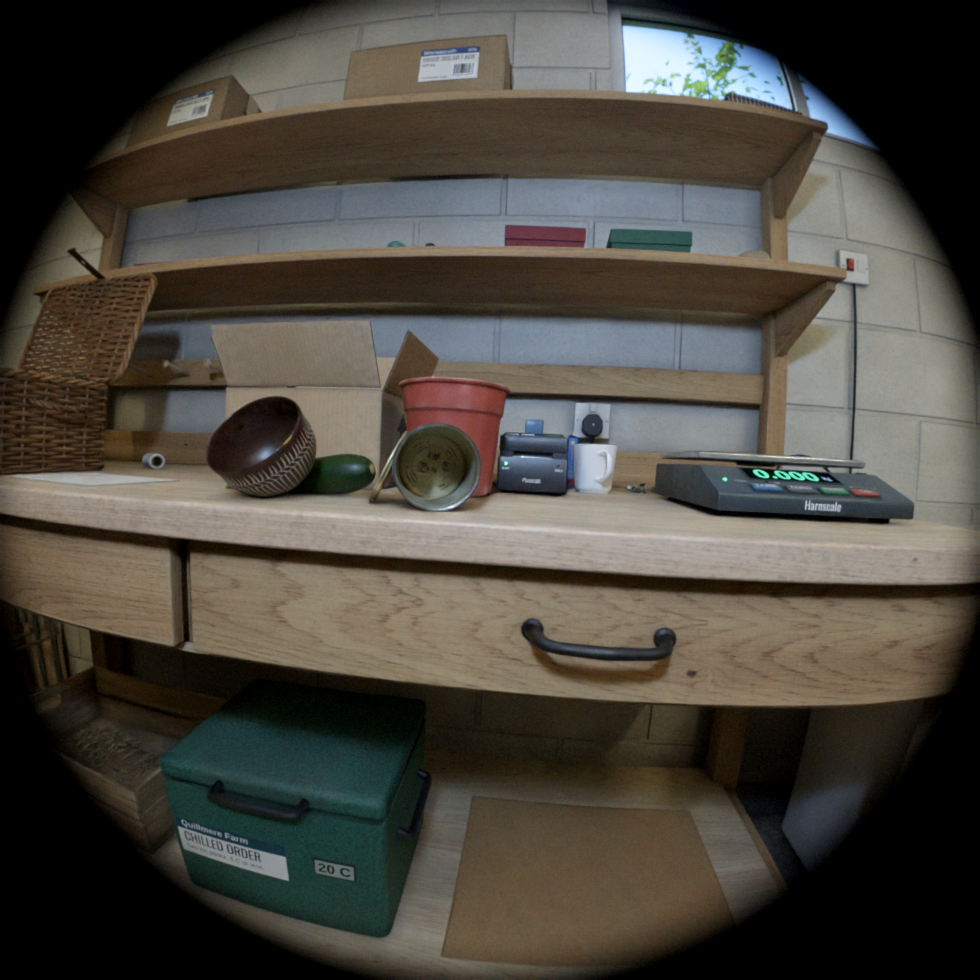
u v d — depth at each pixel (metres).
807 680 0.381
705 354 1.067
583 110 0.824
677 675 0.393
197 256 1.186
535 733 1.158
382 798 0.594
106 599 0.450
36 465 0.631
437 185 1.111
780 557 0.356
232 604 0.433
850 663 0.376
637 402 1.088
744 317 1.053
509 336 1.112
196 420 1.208
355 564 0.418
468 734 1.173
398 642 0.417
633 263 0.813
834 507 0.509
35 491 0.429
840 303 1.024
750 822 0.888
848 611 0.375
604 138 0.905
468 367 1.080
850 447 1.040
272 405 0.522
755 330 1.051
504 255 0.819
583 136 0.905
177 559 0.451
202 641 0.439
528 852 0.810
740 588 0.384
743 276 0.817
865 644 0.374
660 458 1.049
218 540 0.406
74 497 0.422
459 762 1.089
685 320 1.068
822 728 0.907
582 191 1.076
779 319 0.961
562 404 1.107
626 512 0.529
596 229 1.077
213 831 0.607
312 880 0.598
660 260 0.792
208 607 0.436
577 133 0.897
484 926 0.639
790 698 0.383
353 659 0.423
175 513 0.409
